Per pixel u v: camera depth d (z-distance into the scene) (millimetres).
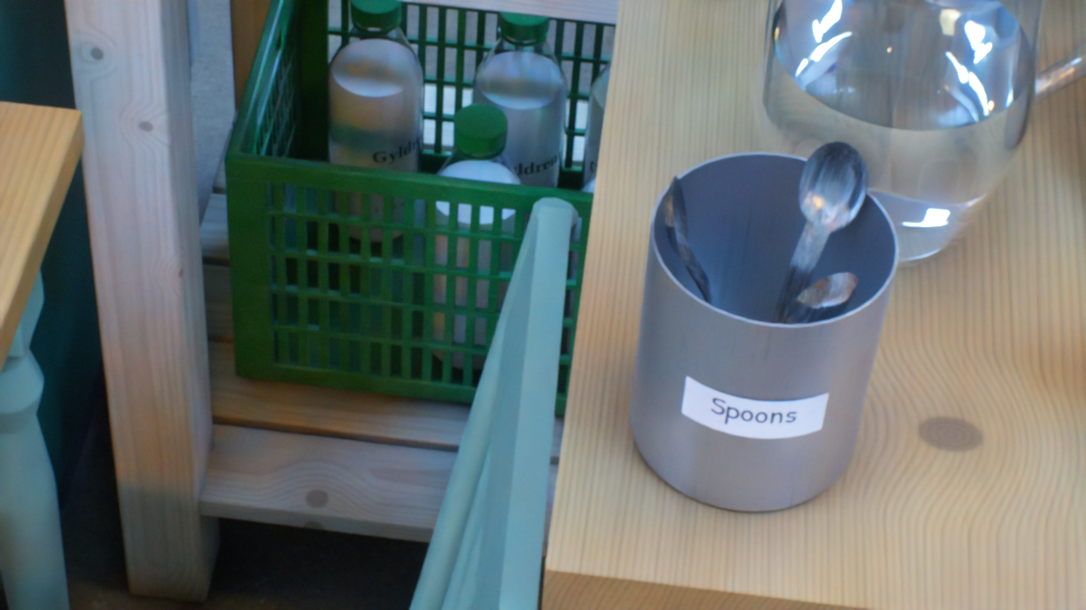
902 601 959
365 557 2124
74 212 1977
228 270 2179
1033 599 962
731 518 987
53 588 1646
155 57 1644
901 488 1002
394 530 1979
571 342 1988
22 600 1645
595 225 1110
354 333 2016
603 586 967
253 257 1963
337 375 2051
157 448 1937
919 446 1019
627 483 998
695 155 1148
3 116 1412
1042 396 1043
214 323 2131
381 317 2127
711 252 1013
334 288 2151
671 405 965
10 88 1734
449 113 2348
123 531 2021
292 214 1924
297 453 2025
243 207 1924
